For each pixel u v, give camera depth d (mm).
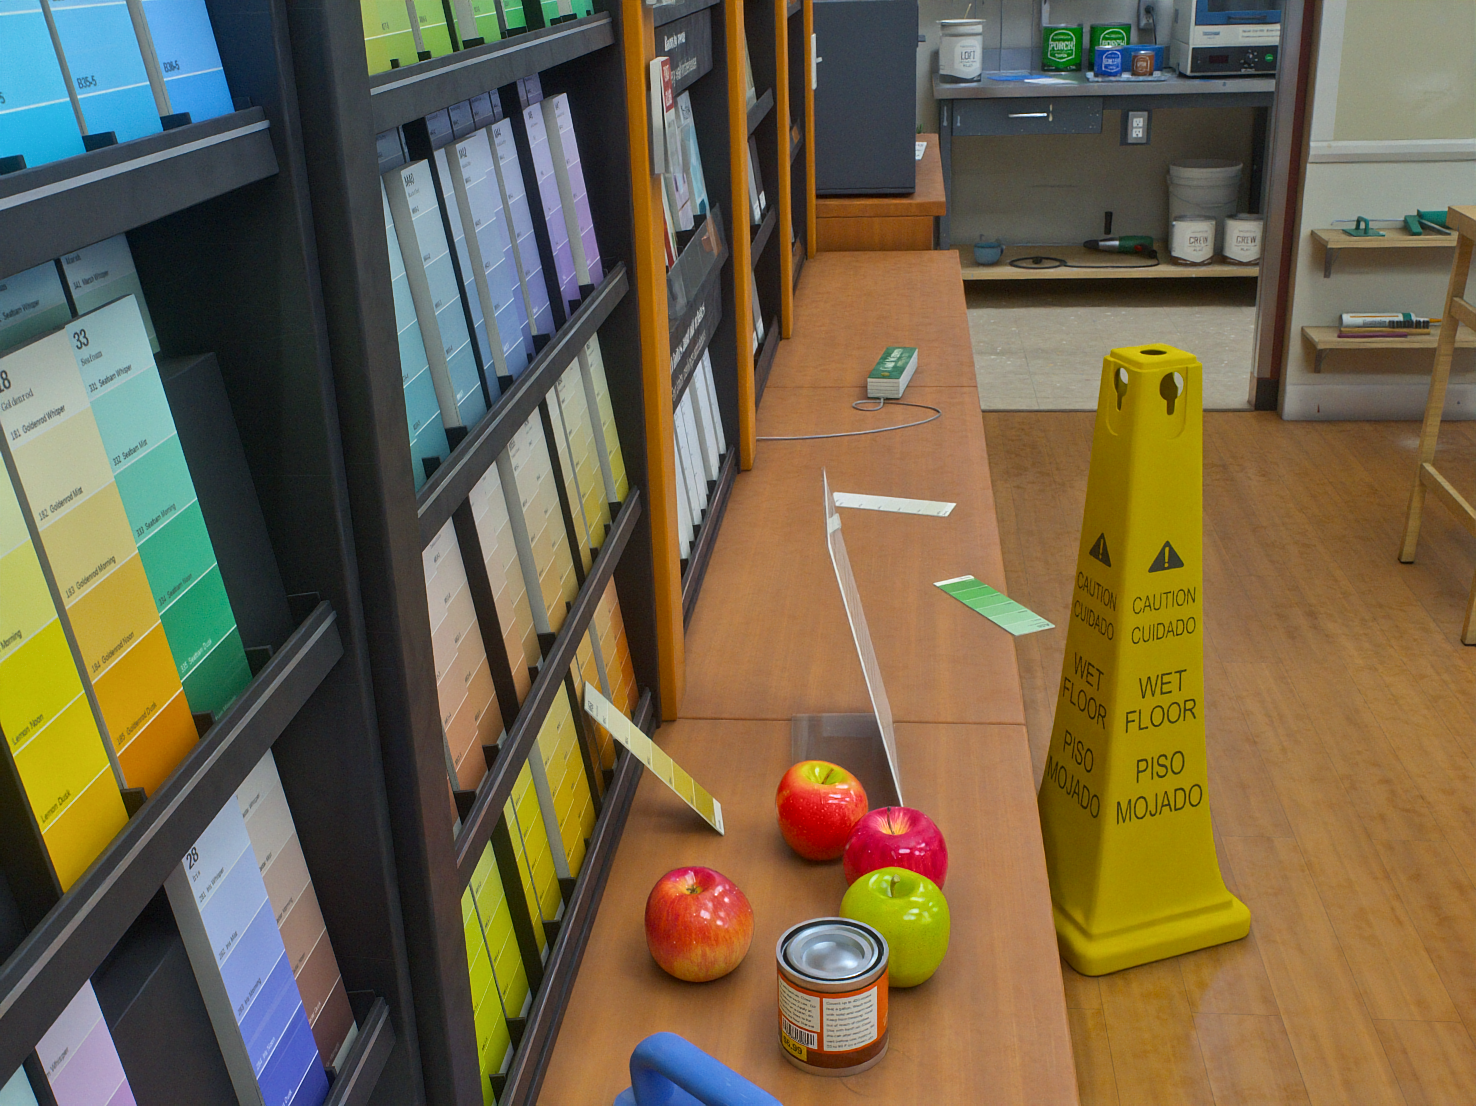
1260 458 4701
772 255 2869
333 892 722
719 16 1993
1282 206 4919
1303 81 4783
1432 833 2762
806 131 3548
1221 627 3591
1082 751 2441
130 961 594
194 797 538
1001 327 6332
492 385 978
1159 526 2280
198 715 564
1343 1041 2260
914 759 1439
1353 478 4509
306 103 608
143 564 550
